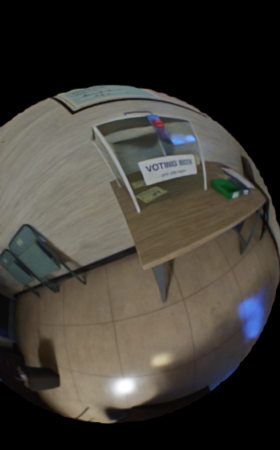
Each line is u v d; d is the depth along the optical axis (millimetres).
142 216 307
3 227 637
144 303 859
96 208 745
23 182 447
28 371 346
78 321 997
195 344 452
